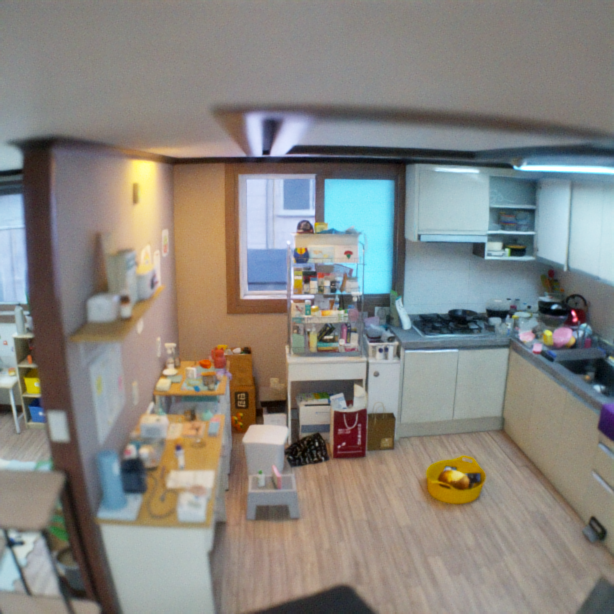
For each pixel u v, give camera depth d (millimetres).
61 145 1764
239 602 2568
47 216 1738
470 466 3768
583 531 2943
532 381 3914
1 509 1285
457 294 4793
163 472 2486
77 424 1987
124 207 2804
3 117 1043
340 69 779
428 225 4324
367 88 951
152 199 3554
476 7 433
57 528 2507
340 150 3693
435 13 468
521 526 3145
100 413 2264
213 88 945
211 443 2807
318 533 3202
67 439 1907
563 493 3418
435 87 902
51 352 1840
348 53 668
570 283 4479
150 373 3448
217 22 514
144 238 3321
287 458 4131
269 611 1527
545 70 663
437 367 4311
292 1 450
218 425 2968
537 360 3802
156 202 3696
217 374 3685
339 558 2955
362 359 4247
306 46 633
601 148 2147
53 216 1758
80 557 2037
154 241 3643
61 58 599
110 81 802
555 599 2401
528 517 3234
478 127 1426
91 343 2225
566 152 2487
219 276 4606
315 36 582
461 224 4342
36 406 4544
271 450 3752
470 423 4508
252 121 1437
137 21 485
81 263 2103
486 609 2429
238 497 3593
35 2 367
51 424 1885
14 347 4230
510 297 4840
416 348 4260
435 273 4736
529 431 3928
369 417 4312
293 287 4144
